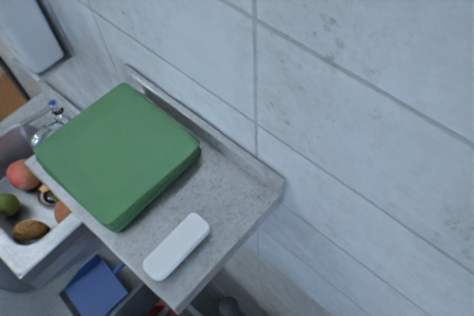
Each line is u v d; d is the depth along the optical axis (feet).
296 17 1.092
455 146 1.018
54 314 5.687
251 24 1.240
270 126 1.576
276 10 1.126
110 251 6.083
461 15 0.789
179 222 1.808
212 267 1.708
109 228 1.769
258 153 1.808
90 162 1.863
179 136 1.909
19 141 3.945
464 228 1.205
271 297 3.561
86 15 2.087
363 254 1.774
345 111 1.215
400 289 1.759
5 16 2.212
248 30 1.269
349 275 2.039
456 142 1.008
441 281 1.489
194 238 1.683
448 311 1.603
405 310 1.868
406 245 1.486
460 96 0.912
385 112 1.105
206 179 1.904
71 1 2.097
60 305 5.741
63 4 2.204
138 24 1.756
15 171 3.741
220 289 5.250
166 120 1.956
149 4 1.577
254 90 1.480
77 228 3.328
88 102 3.306
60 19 2.402
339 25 1.011
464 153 1.014
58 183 1.905
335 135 1.329
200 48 1.539
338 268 2.075
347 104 1.188
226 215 1.815
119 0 1.726
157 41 1.742
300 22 1.094
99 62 2.447
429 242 1.375
